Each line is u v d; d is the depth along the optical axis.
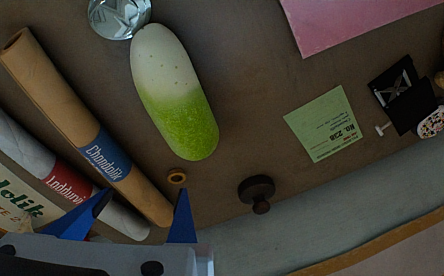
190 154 0.435
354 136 0.594
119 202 0.605
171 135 0.401
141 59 0.341
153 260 0.086
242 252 0.711
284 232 0.704
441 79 0.475
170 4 0.355
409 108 0.471
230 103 0.487
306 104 0.516
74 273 0.057
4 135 0.384
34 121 0.433
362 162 0.680
